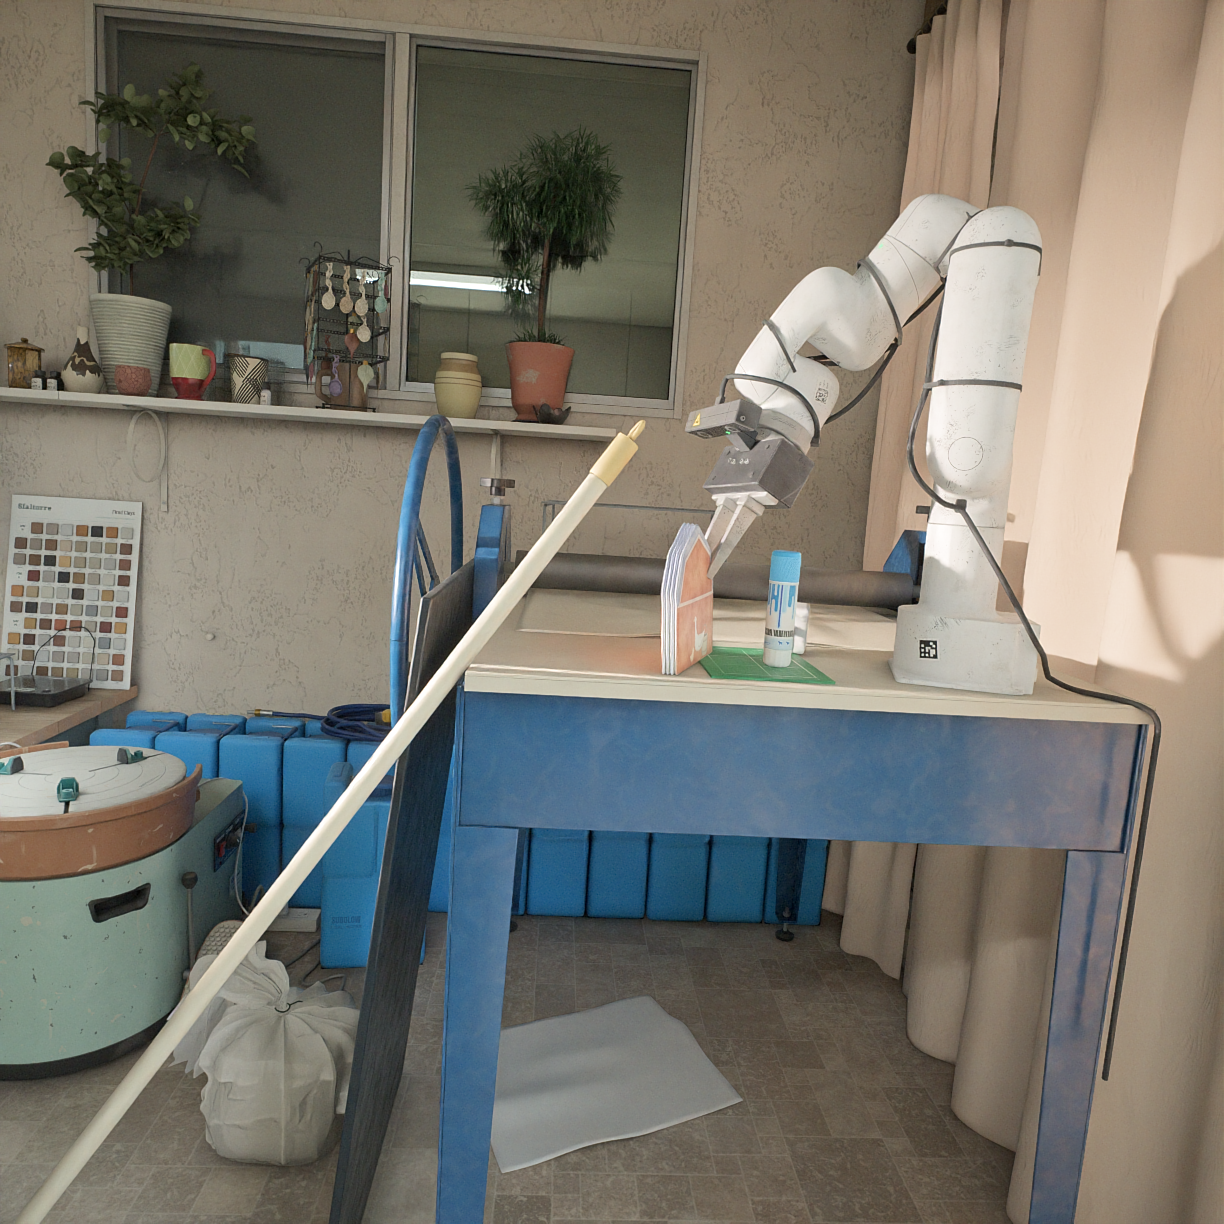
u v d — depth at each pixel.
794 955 2.074
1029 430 1.492
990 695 0.899
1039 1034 1.239
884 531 2.055
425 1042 1.666
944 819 0.925
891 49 2.241
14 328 2.226
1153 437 1.086
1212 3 1.024
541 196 2.070
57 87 2.154
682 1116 1.510
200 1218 1.245
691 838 2.168
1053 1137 0.980
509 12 2.182
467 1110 0.939
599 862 2.169
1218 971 1.049
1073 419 1.291
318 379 2.113
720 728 0.898
